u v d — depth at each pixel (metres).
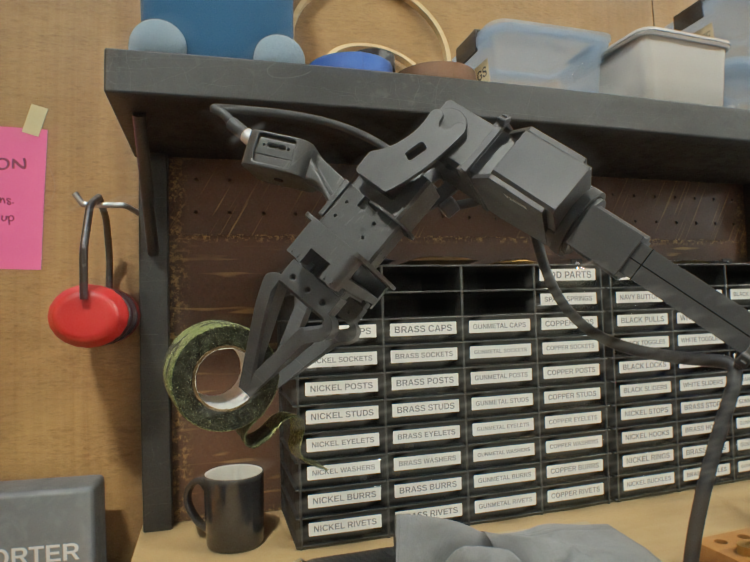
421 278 0.962
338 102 0.674
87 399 0.833
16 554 0.697
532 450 0.832
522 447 0.828
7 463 0.798
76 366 0.831
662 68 0.851
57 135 0.840
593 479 0.858
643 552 0.681
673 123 0.814
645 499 0.876
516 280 0.893
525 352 0.837
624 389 0.883
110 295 0.700
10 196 0.817
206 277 0.871
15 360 0.808
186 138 0.775
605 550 0.691
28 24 0.836
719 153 0.926
